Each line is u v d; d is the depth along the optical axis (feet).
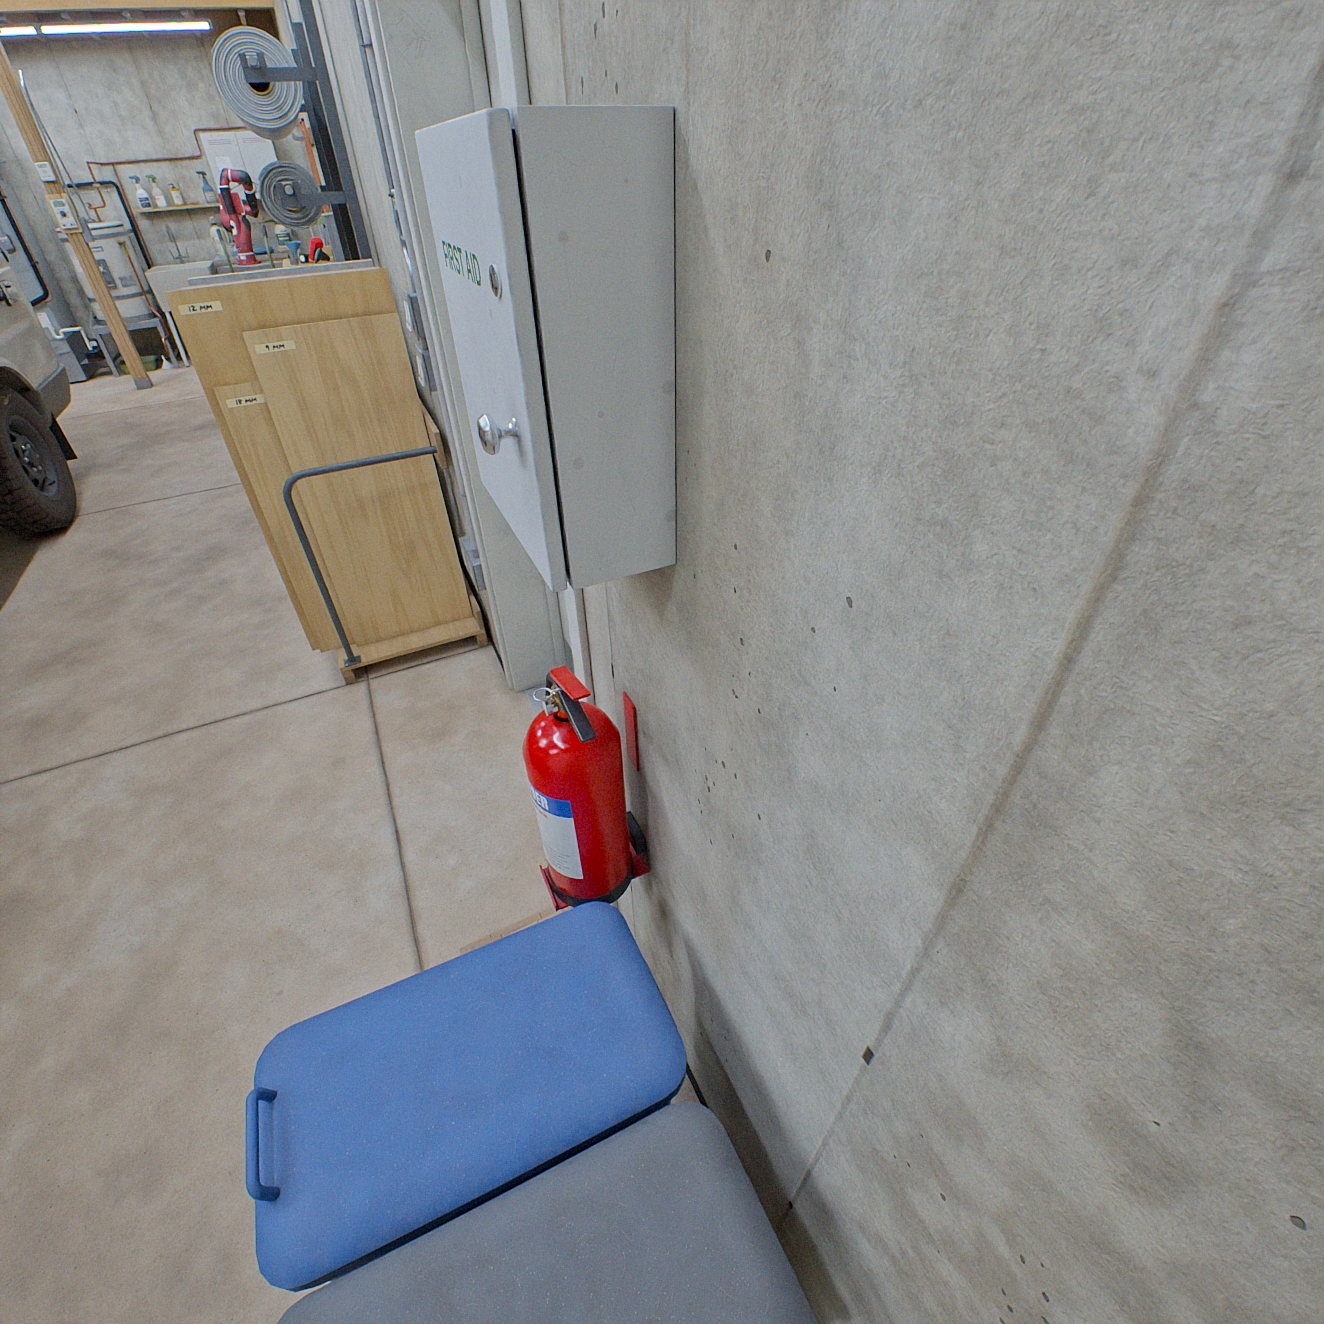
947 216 0.885
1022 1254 1.421
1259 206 0.581
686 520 1.968
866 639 1.333
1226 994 0.829
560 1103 2.513
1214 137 0.595
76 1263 3.640
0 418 10.049
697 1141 2.407
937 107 0.847
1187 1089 0.920
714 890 2.780
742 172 1.256
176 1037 4.681
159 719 7.435
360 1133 2.432
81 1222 3.798
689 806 2.763
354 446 6.922
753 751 2.003
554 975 2.914
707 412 1.662
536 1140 2.424
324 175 11.428
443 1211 2.291
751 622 1.773
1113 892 0.953
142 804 6.439
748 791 2.129
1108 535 0.813
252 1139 2.325
